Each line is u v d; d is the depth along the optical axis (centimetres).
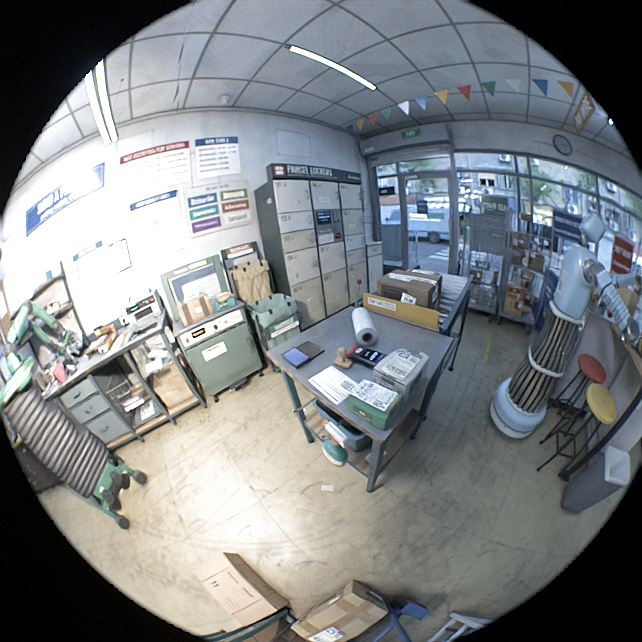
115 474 45.5
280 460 105.2
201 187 147.1
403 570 34.0
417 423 93.0
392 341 78.8
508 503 44.1
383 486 83.4
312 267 221.3
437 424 113.6
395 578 30.5
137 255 122.4
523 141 100.0
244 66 60.2
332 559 46.2
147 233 124.0
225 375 151.7
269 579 32.1
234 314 147.8
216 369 144.6
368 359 67.3
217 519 61.5
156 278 144.6
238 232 195.5
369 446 85.1
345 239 245.7
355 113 183.5
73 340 69.8
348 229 244.4
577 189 69.5
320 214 206.8
